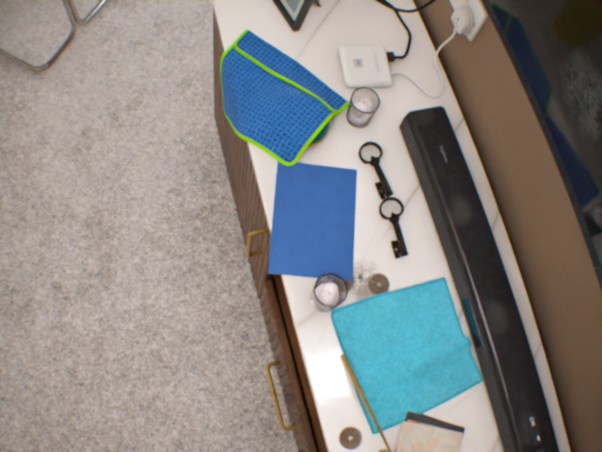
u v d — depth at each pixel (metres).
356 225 1.048
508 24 0.765
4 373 1.554
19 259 1.669
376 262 1.030
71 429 1.530
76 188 1.762
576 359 0.944
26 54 1.900
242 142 1.220
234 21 1.164
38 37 1.927
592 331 0.887
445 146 1.050
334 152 1.090
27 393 1.545
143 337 1.642
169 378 1.612
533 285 1.056
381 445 0.927
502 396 0.918
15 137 1.795
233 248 1.756
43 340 1.602
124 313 1.657
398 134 1.118
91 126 1.835
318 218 1.044
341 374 0.960
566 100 0.682
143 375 1.606
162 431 1.561
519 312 0.967
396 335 0.989
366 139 1.106
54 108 1.842
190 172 1.820
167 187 1.796
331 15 1.195
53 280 1.662
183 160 1.830
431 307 1.011
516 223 1.079
